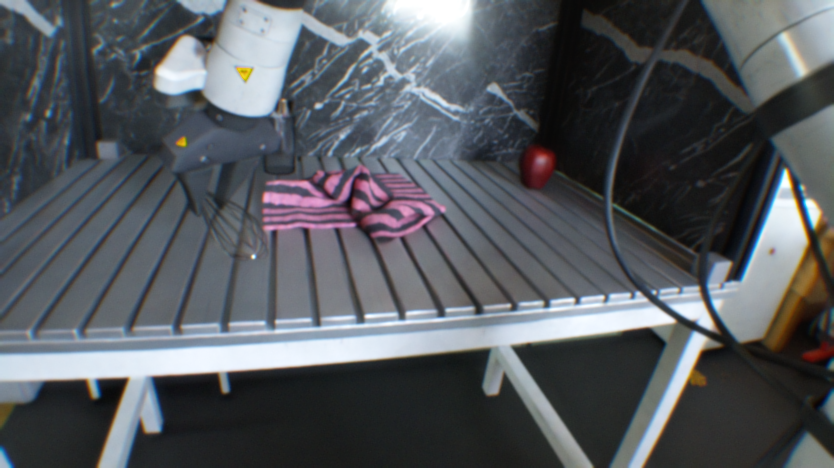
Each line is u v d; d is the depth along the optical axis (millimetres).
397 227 669
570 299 539
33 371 389
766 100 246
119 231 564
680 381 720
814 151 232
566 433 1054
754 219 584
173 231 593
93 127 800
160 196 689
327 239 615
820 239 1632
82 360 401
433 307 490
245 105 402
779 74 233
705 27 674
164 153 412
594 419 1396
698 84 699
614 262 651
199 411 1244
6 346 361
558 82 1045
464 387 1482
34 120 642
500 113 1080
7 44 548
